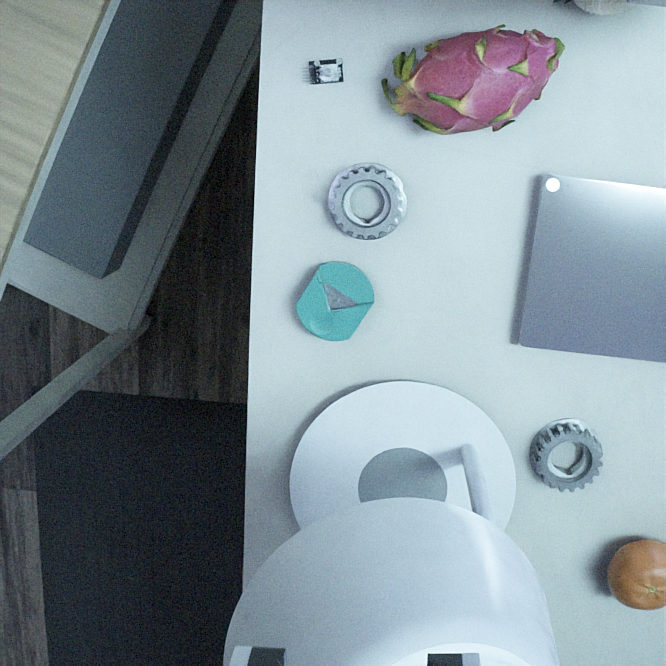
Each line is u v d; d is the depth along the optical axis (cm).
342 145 69.1
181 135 146.8
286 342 73.0
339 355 72.9
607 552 74.9
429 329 71.8
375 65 67.6
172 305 168.9
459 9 66.1
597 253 67.8
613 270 68.0
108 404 173.6
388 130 68.6
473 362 72.1
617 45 65.7
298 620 43.6
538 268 68.4
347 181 67.7
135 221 147.1
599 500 73.9
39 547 183.1
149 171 140.0
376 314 71.9
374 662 39.1
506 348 71.7
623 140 67.3
